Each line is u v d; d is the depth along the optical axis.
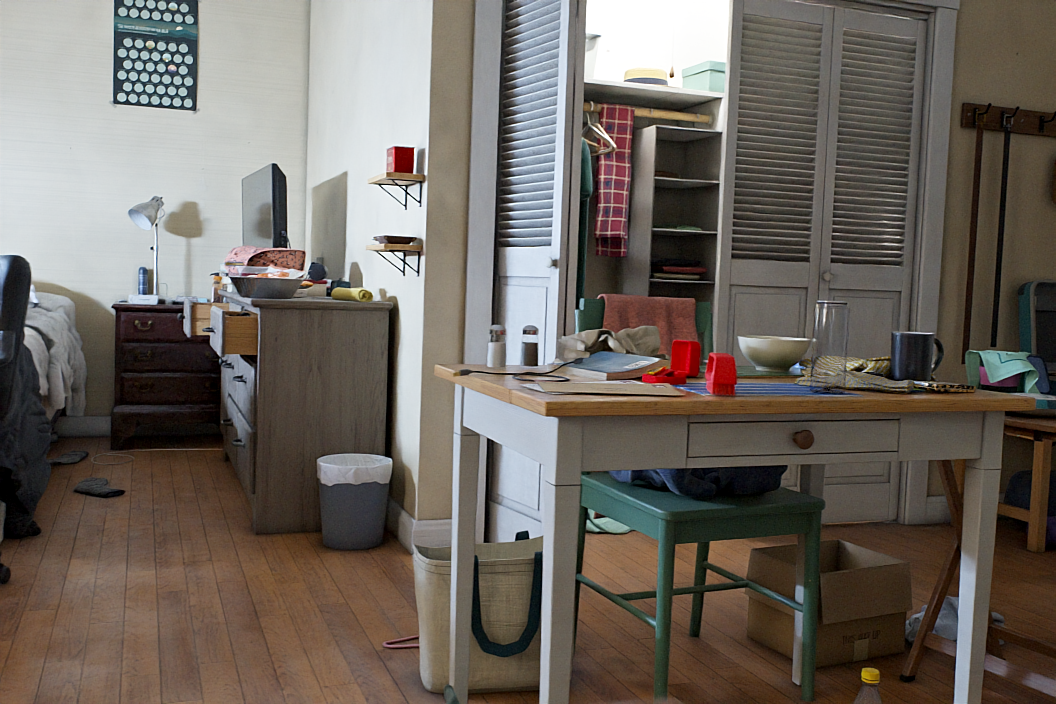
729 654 2.582
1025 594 3.203
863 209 3.986
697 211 4.269
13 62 5.254
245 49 5.640
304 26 5.740
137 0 5.432
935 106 3.999
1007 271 4.211
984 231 4.154
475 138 3.368
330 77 5.101
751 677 2.435
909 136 4.023
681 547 3.625
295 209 5.797
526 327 2.064
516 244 3.384
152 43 5.473
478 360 3.428
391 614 2.793
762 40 3.788
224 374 4.752
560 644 1.599
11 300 2.664
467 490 2.062
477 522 3.469
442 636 2.248
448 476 3.442
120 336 5.129
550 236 3.436
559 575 1.589
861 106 3.958
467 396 2.020
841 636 2.535
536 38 3.235
